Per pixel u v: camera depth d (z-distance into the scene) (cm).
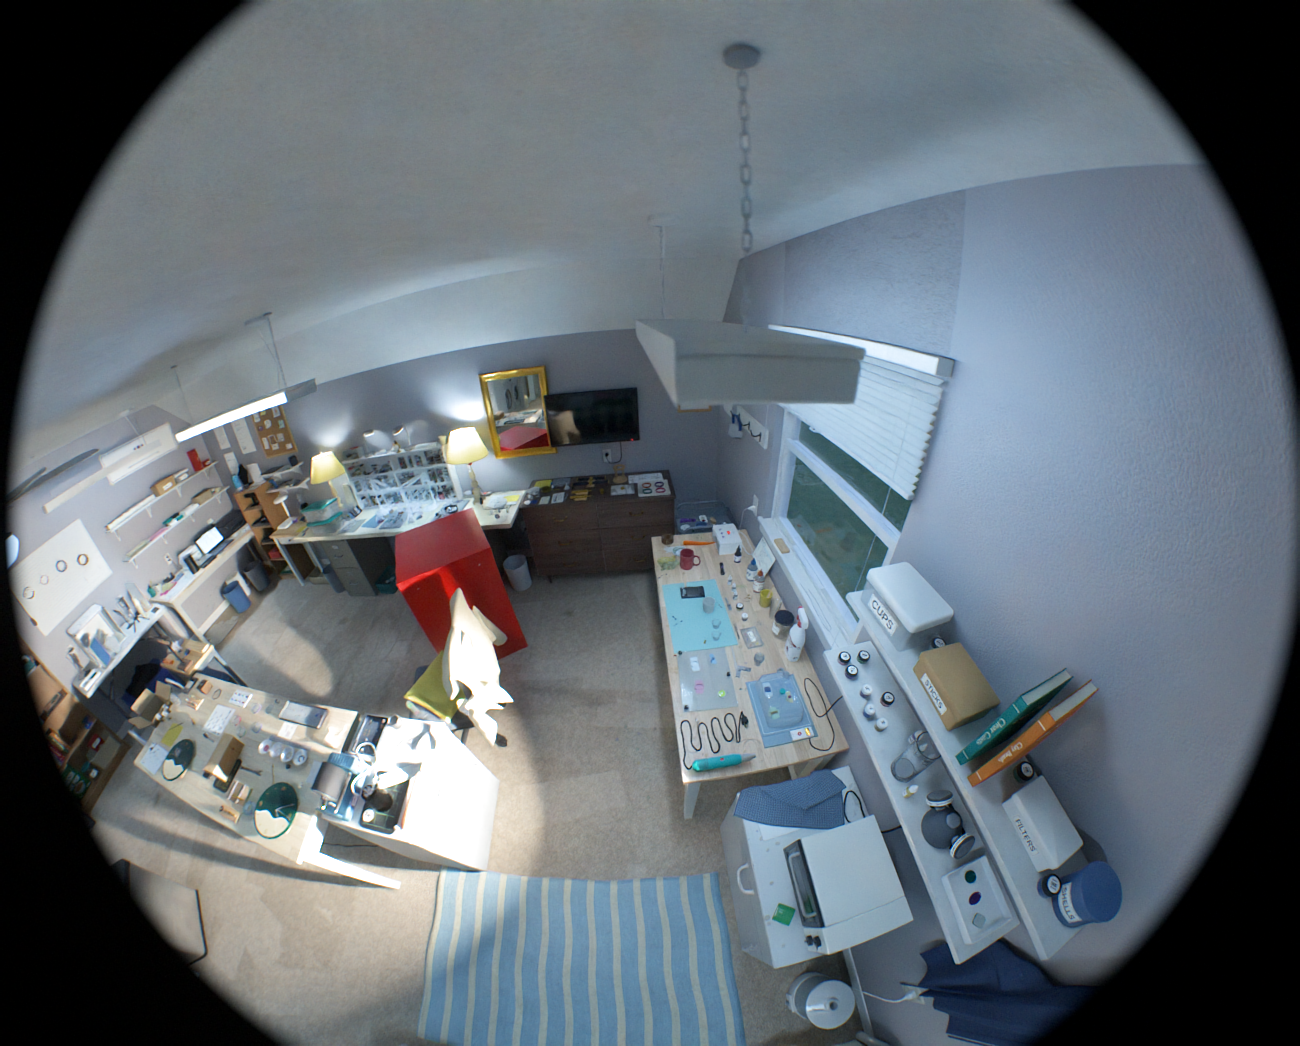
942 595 71.3
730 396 34.5
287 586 288.8
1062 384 37.0
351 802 80.8
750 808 97.7
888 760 67.1
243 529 259.0
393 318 192.3
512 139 40.0
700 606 177.8
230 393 196.5
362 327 190.6
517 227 94.3
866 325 90.7
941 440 69.4
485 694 147.5
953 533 67.8
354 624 253.2
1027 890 21.5
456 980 67.6
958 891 36.2
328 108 17.8
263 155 18.8
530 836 135.0
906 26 12.6
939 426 69.5
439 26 13.4
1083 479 35.4
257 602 261.5
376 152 31.3
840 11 13.4
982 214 42.1
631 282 203.6
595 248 147.0
